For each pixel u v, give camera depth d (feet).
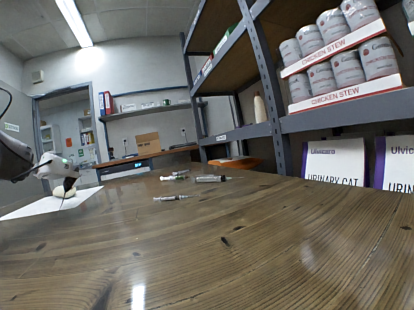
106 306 0.312
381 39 0.550
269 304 0.283
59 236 0.749
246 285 0.362
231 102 5.254
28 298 0.271
